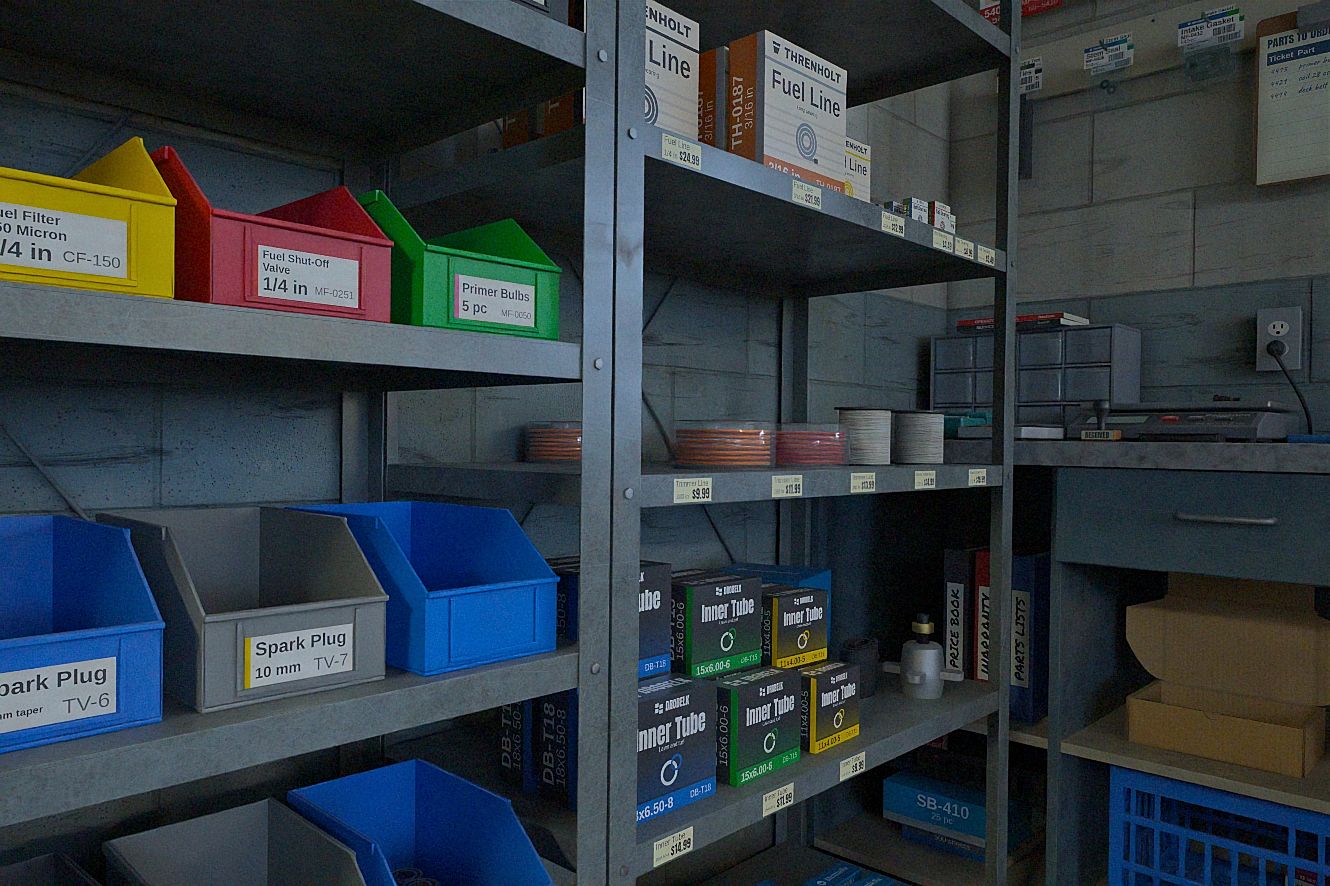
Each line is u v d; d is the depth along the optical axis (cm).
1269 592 158.0
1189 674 166.2
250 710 66.9
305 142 111.2
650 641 108.3
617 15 88.2
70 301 56.4
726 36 150.7
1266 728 144.8
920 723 133.5
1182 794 151.4
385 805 100.5
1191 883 150.6
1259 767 145.4
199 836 86.6
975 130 226.7
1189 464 140.9
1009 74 154.0
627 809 90.8
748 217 128.1
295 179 112.2
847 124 198.3
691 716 102.8
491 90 98.9
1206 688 164.5
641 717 97.2
